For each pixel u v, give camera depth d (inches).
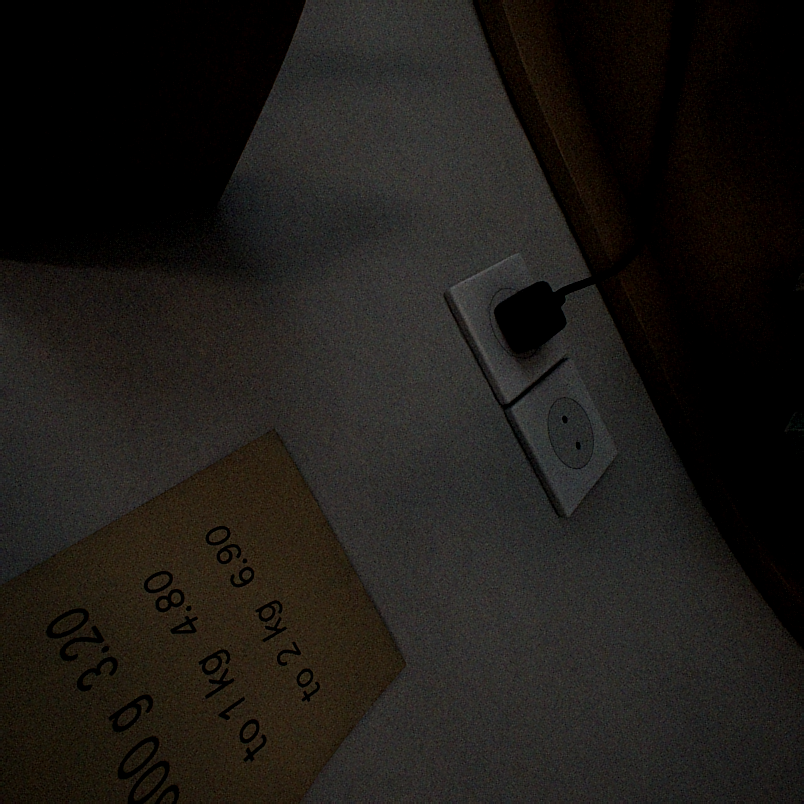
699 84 14.12
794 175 13.74
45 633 6.13
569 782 10.48
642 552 13.91
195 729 6.77
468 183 12.96
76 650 6.25
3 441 6.32
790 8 13.14
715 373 16.77
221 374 8.05
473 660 9.75
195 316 8.01
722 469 15.90
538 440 11.82
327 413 9.03
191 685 6.82
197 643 6.95
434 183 12.17
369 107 11.40
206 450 7.66
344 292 9.85
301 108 10.23
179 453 7.43
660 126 14.66
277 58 5.79
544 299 11.56
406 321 10.66
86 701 6.24
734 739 13.87
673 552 14.81
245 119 6.57
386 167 11.31
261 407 8.32
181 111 5.80
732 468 16.29
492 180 13.61
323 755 7.63
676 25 13.92
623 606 12.87
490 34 14.50
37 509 6.35
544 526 11.80
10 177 5.65
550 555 11.70
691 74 14.15
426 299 11.16
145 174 6.61
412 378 10.41
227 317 8.32
